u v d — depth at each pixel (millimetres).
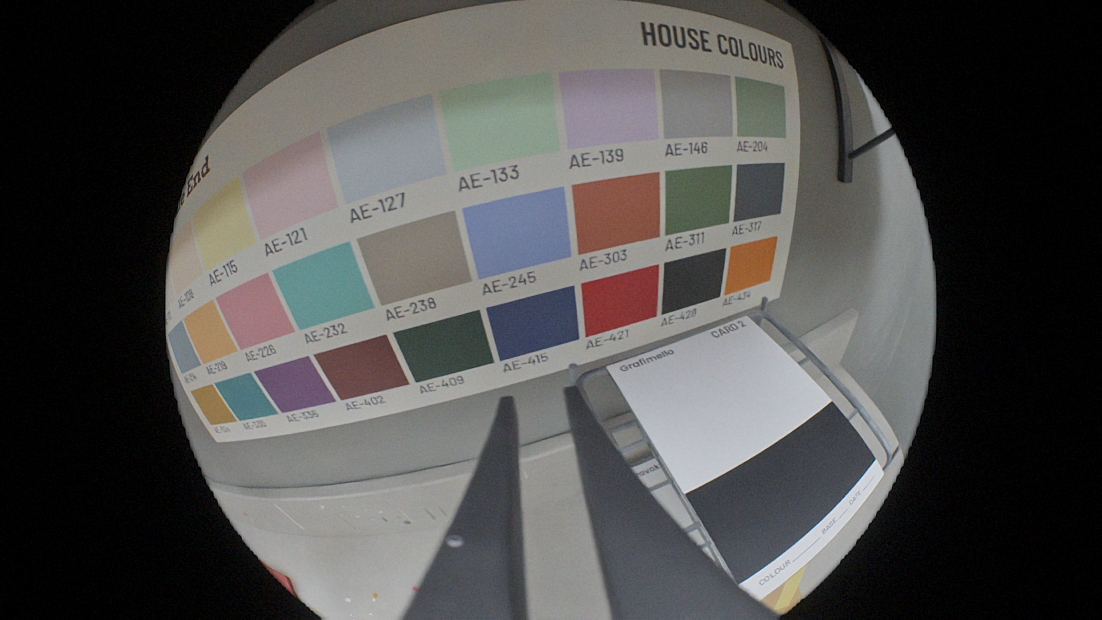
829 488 139
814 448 164
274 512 282
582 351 288
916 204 393
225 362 198
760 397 206
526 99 181
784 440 176
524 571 57
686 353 250
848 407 382
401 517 325
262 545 274
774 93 210
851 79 208
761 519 141
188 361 179
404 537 342
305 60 126
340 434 269
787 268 315
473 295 236
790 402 197
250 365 208
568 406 94
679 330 308
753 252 287
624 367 248
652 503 57
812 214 288
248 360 206
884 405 760
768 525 137
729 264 285
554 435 338
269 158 149
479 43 156
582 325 274
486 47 158
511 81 173
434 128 176
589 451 75
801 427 179
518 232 222
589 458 72
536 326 263
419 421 284
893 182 316
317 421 253
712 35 177
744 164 238
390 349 239
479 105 176
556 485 355
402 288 219
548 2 150
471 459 323
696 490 166
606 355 298
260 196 158
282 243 178
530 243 228
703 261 275
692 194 241
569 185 215
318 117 149
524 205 214
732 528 142
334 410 252
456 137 182
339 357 230
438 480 304
